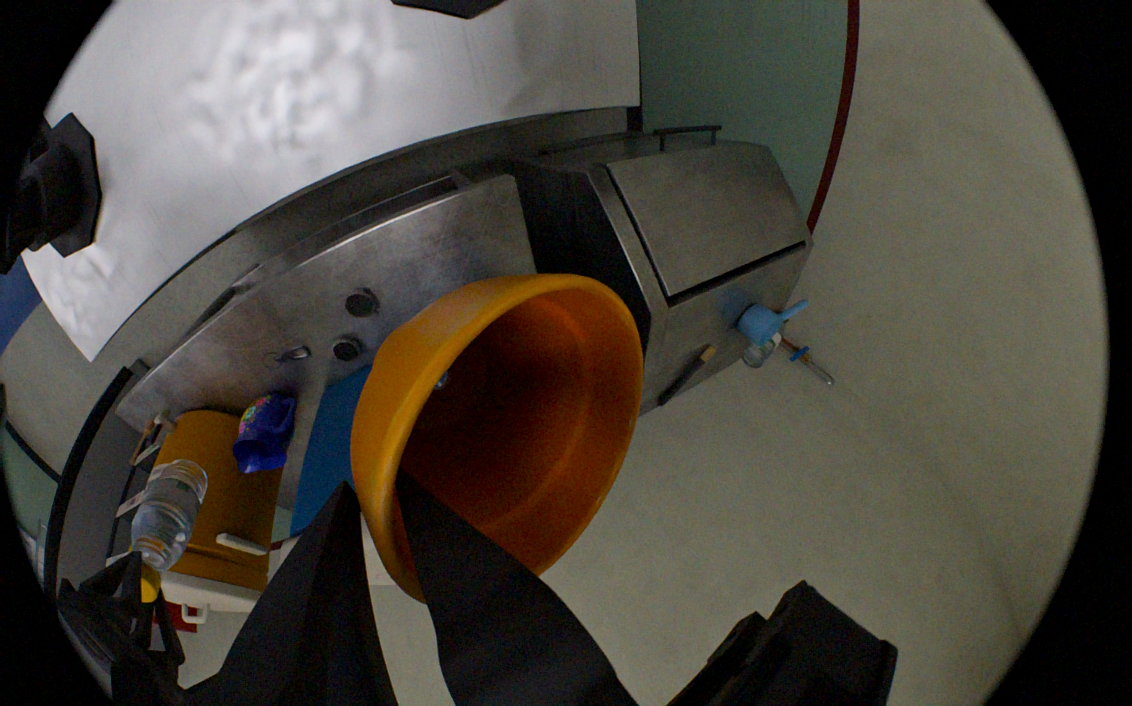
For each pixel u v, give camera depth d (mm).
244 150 179
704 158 447
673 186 432
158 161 117
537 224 800
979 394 233
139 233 140
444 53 211
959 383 284
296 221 764
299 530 246
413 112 243
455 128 273
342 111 209
